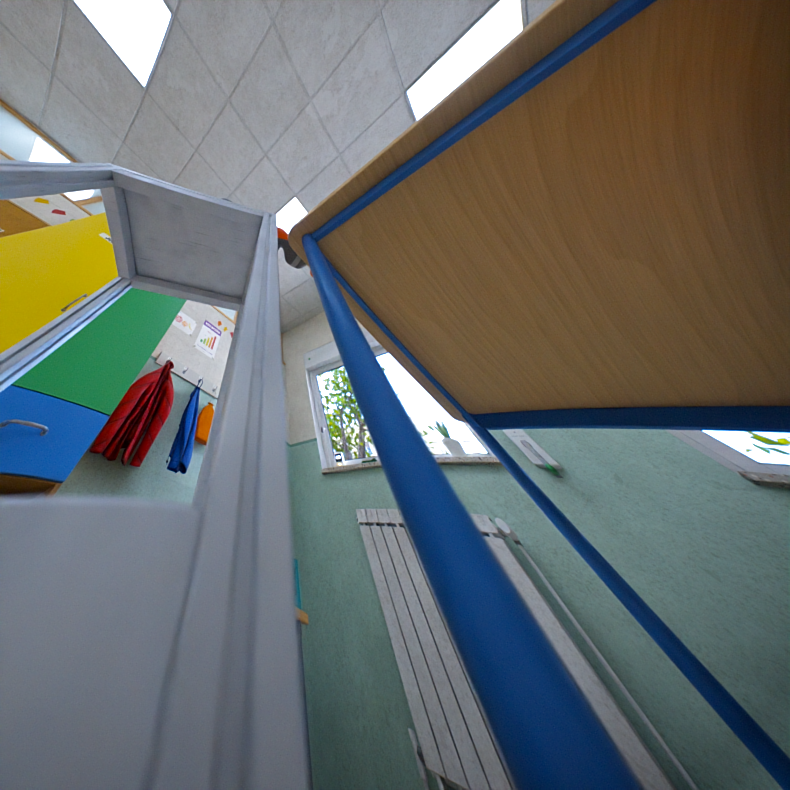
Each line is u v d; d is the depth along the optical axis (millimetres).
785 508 1285
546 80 426
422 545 143
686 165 486
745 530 1284
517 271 602
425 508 147
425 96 2088
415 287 650
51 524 92
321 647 1724
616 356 715
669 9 400
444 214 536
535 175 492
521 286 624
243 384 143
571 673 1226
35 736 74
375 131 2222
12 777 72
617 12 375
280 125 2242
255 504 107
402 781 1426
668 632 657
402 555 1613
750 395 737
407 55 1983
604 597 1318
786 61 430
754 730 606
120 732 75
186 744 74
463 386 863
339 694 1617
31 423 914
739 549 1271
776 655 1183
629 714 1228
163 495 1482
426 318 710
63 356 1100
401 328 744
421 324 725
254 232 607
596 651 1240
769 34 417
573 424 828
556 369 765
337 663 1659
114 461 1392
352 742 1541
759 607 1218
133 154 2529
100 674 78
